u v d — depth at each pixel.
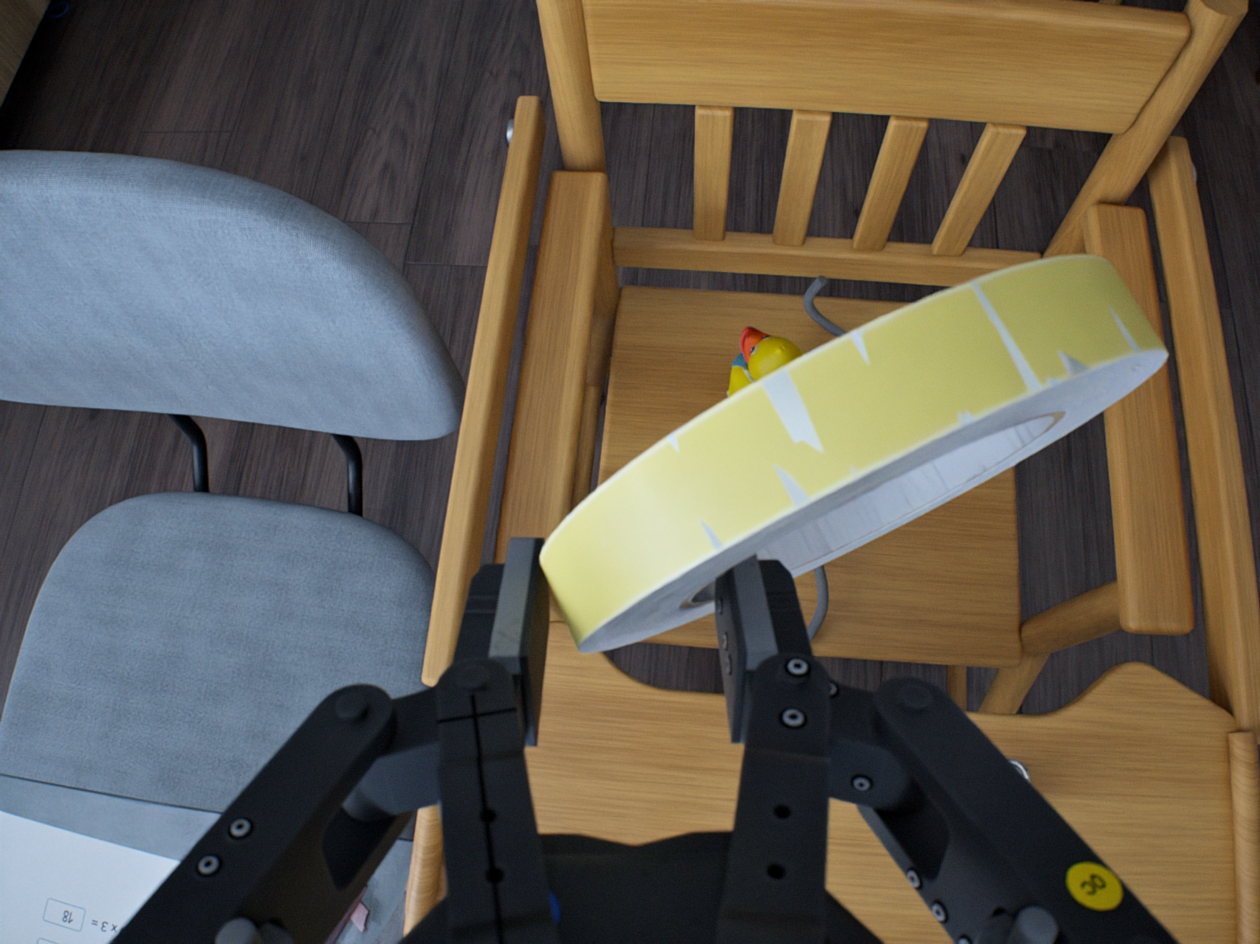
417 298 0.553
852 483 0.117
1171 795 0.423
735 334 0.740
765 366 0.649
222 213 0.483
